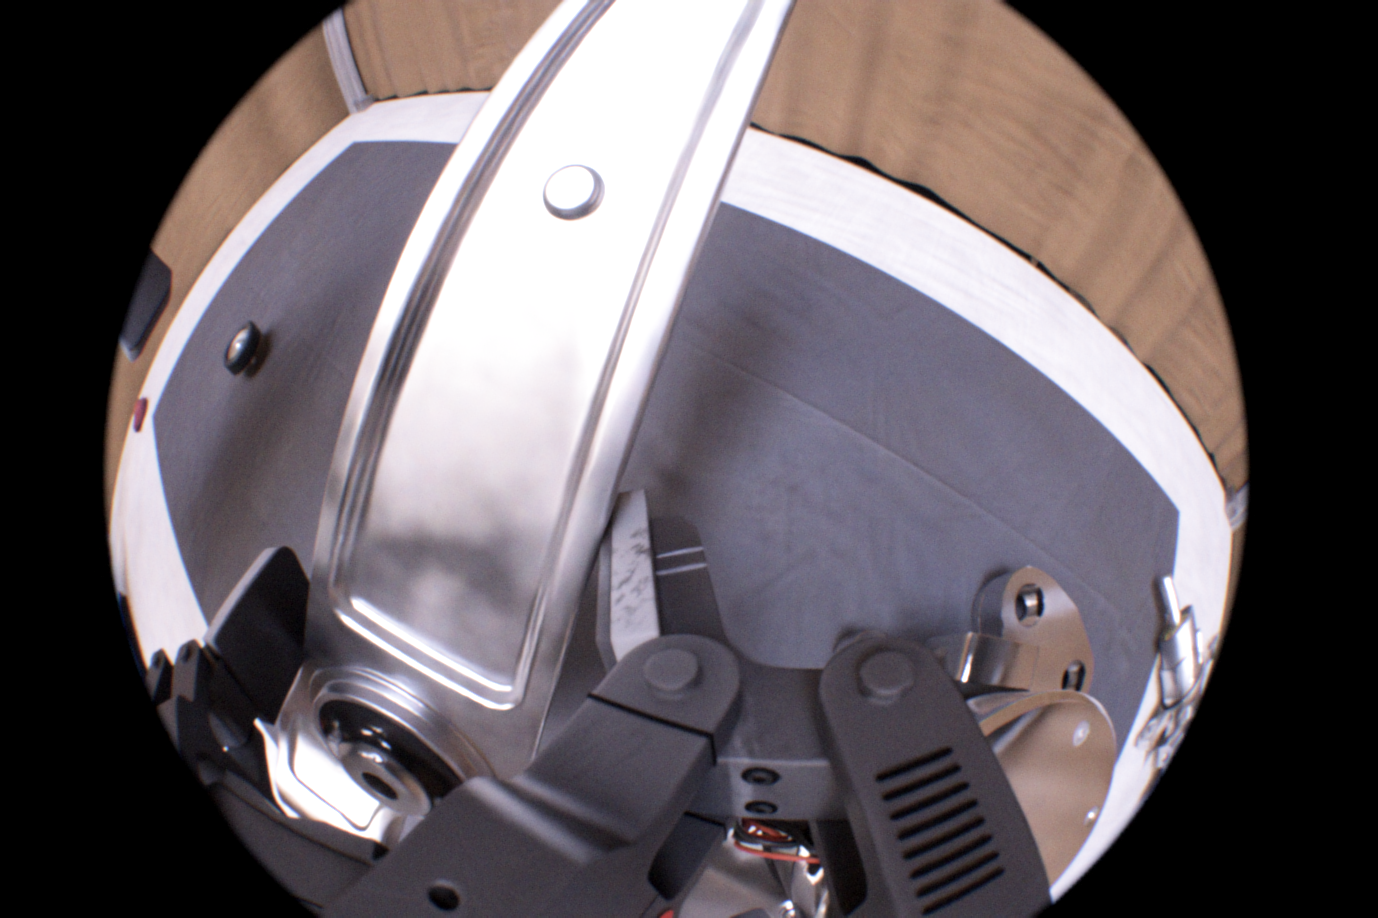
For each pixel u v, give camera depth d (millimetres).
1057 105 196
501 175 57
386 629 77
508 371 65
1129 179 188
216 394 374
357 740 71
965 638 178
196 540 308
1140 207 205
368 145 543
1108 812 173
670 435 324
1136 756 192
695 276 372
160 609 276
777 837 141
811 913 99
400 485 70
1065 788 94
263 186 567
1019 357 340
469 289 62
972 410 324
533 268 61
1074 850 76
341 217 458
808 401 330
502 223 59
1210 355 216
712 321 355
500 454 68
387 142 531
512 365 65
